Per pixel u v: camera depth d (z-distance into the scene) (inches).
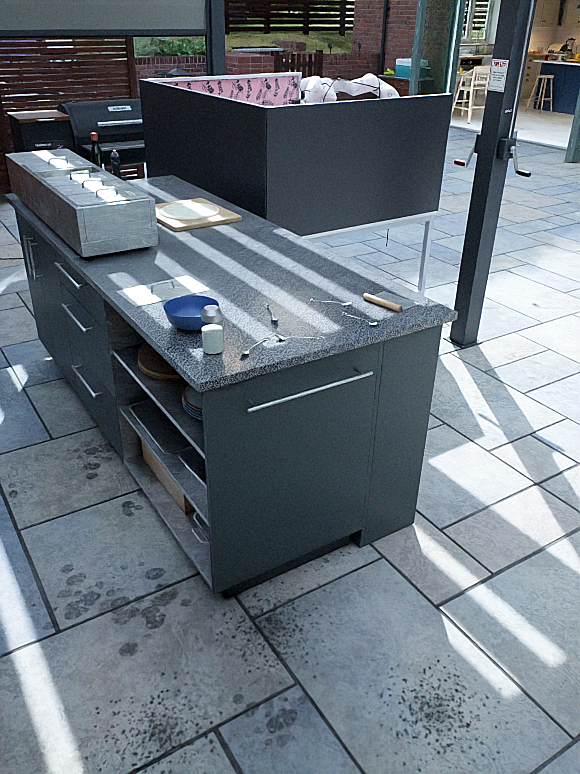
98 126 191.40
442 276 200.63
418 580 94.15
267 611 89.24
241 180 135.49
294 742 73.23
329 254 105.07
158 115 159.65
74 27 201.97
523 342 161.78
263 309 85.77
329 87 155.20
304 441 82.84
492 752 72.56
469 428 128.39
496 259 214.90
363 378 83.57
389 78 462.04
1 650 83.14
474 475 115.46
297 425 80.95
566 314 176.96
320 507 90.15
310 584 93.24
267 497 83.68
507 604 90.59
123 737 73.49
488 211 143.48
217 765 70.94
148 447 97.24
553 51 595.82
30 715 75.63
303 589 92.43
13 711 76.03
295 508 87.48
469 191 294.15
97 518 104.59
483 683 79.95
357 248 222.85
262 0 541.96
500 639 85.53
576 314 177.03
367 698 78.03
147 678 79.95
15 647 83.56
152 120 163.20
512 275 202.29
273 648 84.12
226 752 72.35
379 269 205.40
